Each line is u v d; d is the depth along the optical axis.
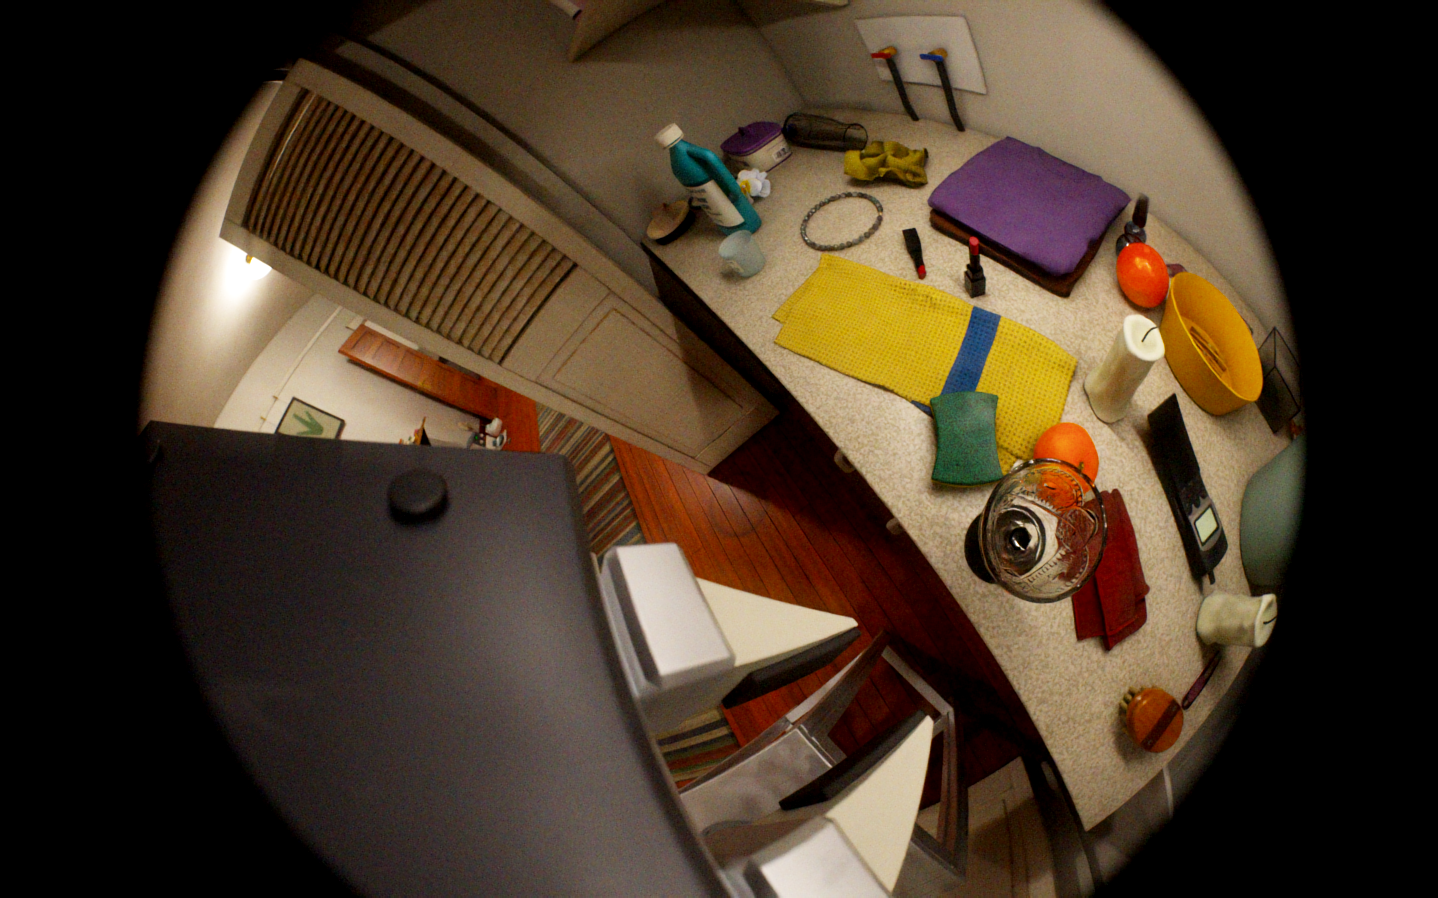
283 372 1.377
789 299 0.483
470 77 0.333
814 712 0.393
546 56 0.381
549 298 0.745
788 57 0.528
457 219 0.496
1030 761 0.514
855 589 1.102
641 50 0.454
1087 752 0.111
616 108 0.559
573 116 0.533
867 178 0.444
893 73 0.362
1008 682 0.697
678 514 1.639
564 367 0.900
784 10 0.359
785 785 0.312
